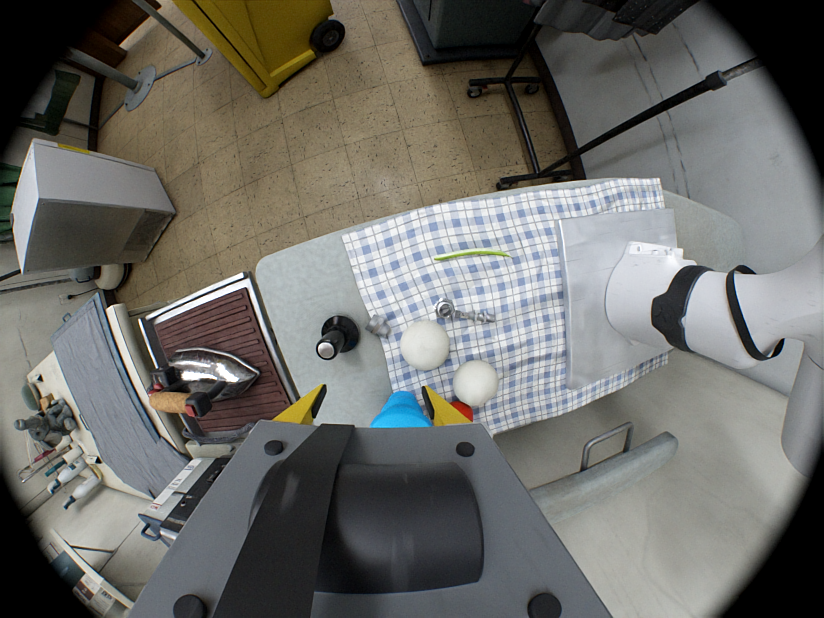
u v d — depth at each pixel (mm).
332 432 71
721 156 335
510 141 1079
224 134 1042
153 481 493
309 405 120
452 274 349
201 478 339
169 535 208
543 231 333
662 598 131
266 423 78
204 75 924
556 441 583
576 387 372
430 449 73
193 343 394
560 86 879
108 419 443
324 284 352
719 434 321
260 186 1126
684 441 374
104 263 864
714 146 344
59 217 443
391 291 353
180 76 901
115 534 353
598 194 317
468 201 325
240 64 692
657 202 314
